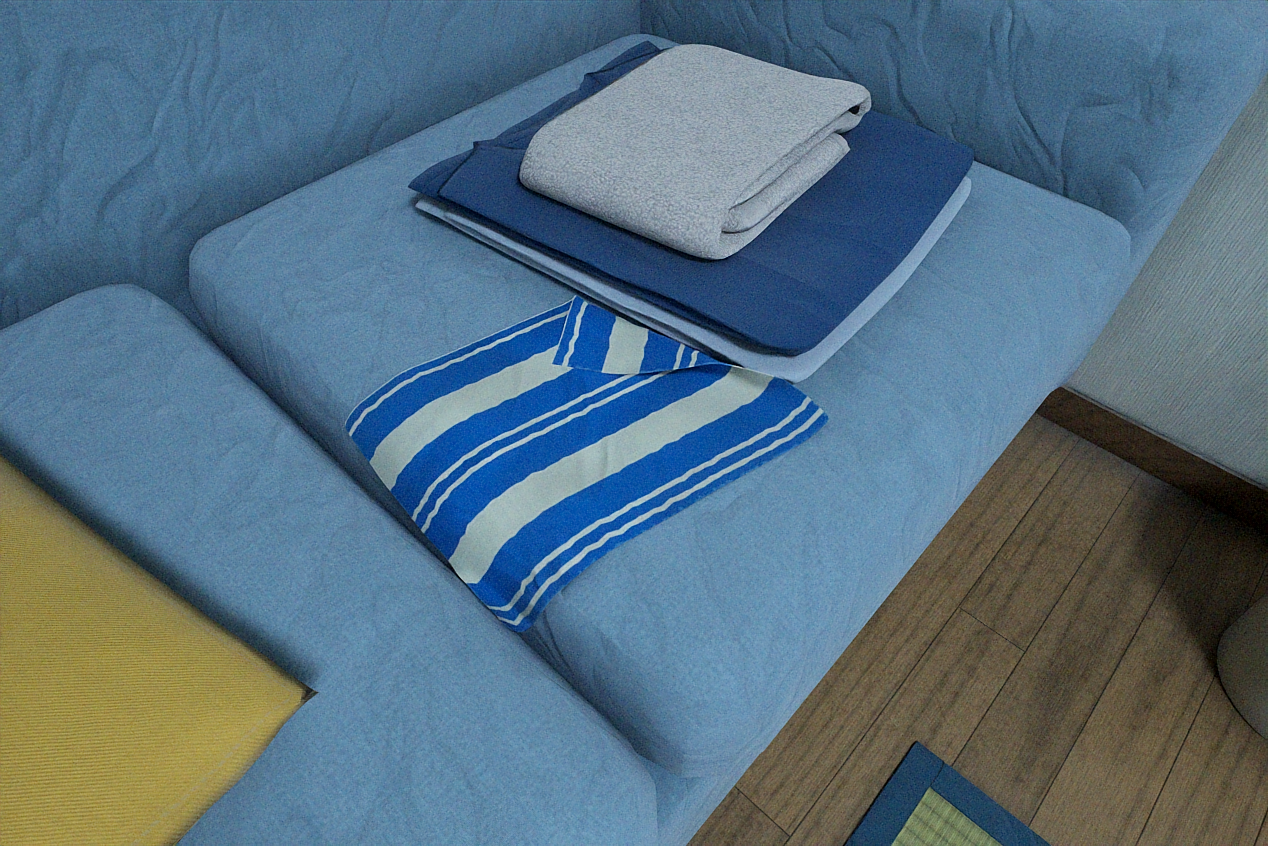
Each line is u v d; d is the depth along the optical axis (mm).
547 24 803
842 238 537
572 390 497
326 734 359
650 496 444
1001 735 757
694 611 399
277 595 405
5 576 312
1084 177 661
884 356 517
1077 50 613
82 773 270
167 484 452
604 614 409
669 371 507
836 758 744
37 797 262
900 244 532
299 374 540
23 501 350
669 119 561
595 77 708
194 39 570
